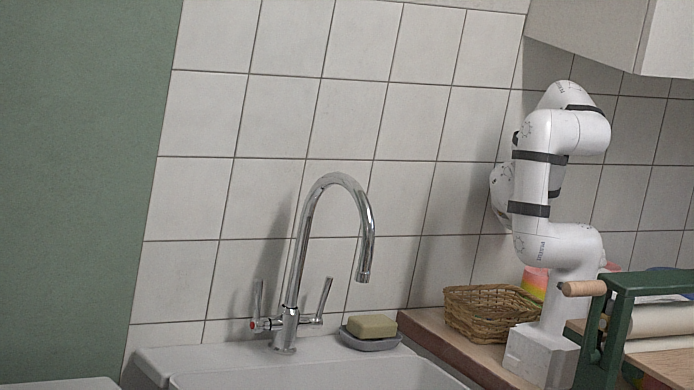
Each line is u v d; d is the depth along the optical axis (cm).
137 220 242.1
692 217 323.8
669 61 258.9
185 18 237.7
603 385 234.7
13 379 236.3
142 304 246.9
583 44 267.2
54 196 232.2
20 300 233.4
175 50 238.2
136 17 232.5
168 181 243.7
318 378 257.3
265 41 247.7
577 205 301.7
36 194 230.3
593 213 305.1
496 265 292.6
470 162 281.8
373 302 276.4
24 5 221.2
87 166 234.2
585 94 261.3
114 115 234.7
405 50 265.5
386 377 266.4
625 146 305.5
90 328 242.2
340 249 268.5
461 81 275.0
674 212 319.8
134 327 247.1
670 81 308.3
